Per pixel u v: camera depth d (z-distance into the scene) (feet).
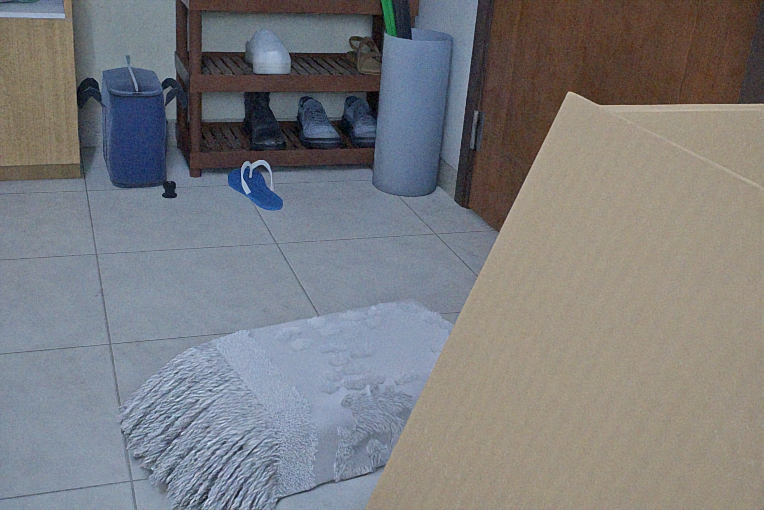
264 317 5.849
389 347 4.749
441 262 6.869
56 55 7.228
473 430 1.496
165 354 5.336
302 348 4.632
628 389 1.217
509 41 7.048
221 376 4.412
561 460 1.294
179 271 6.367
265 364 4.494
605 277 1.313
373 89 8.349
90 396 4.880
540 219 1.484
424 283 6.507
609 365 1.260
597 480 1.223
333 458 4.303
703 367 1.117
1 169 7.652
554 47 6.431
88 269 6.281
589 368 1.293
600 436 1.240
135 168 7.675
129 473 4.321
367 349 4.677
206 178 8.150
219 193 7.831
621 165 1.345
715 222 1.160
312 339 4.761
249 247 6.839
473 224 7.640
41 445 4.462
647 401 1.182
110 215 7.191
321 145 8.415
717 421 1.078
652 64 5.404
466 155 7.823
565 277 1.391
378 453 4.437
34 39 7.127
